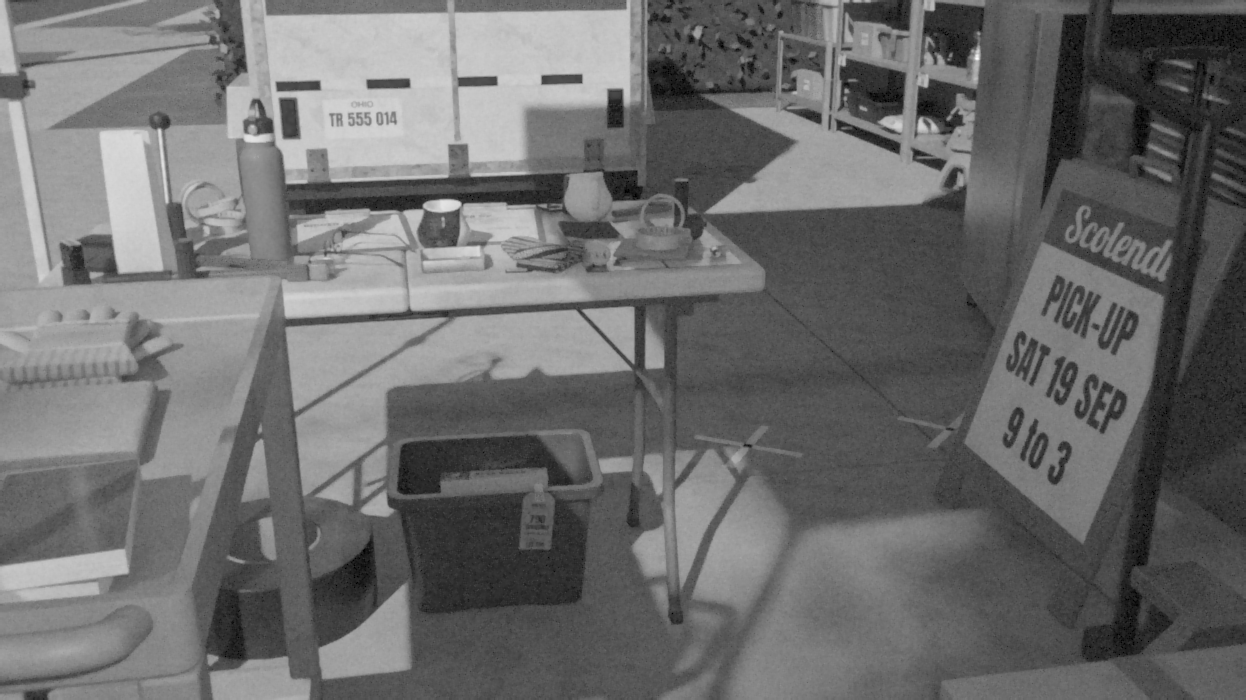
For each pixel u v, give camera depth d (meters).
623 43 4.677
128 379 1.386
